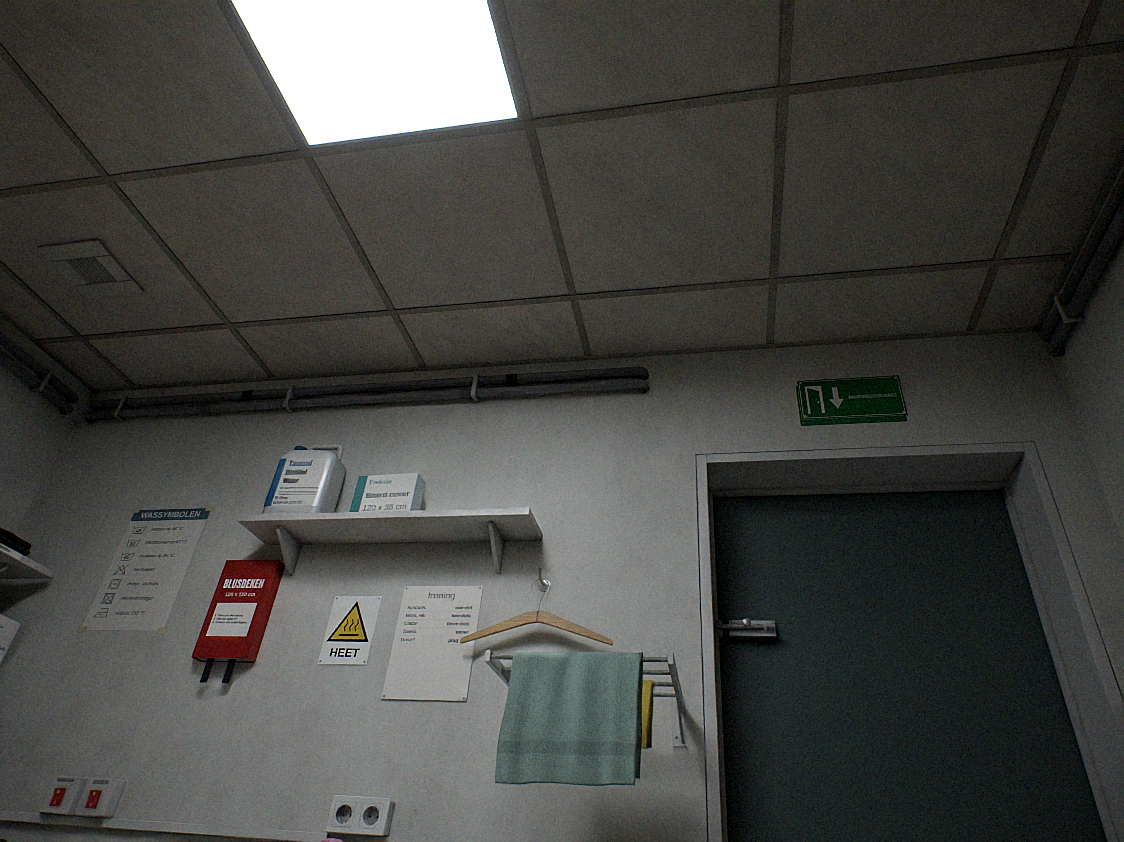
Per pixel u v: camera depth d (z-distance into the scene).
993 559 2.054
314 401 2.574
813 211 1.936
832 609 2.059
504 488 2.266
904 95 1.656
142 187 2.032
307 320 2.439
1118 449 1.827
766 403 2.263
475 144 1.842
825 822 1.773
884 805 1.770
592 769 1.386
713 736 1.750
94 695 2.125
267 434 2.584
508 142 1.830
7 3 1.630
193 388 2.793
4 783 2.022
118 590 2.319
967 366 2.203
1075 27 1.507
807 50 1.586
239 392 2.669
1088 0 1.463
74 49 1.709
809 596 2.092
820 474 2.191
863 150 1.777
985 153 1.760
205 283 2.335
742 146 1.791
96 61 1.730
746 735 1.916
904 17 1.516
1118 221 1.707
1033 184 1.818
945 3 1.487
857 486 2.225
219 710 2.025
